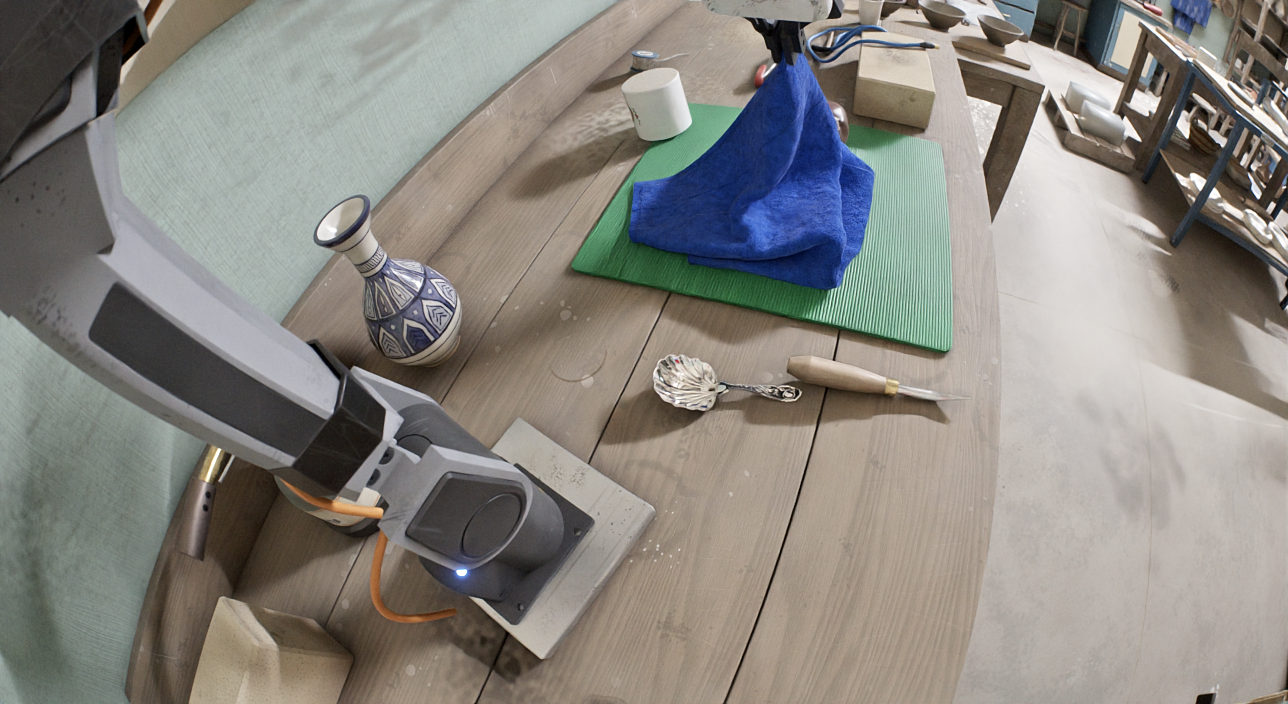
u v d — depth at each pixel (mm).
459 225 569
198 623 255
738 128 464
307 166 360
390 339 378
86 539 153
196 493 186
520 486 221
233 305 103
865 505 326
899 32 816
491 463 204
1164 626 669
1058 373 1214
